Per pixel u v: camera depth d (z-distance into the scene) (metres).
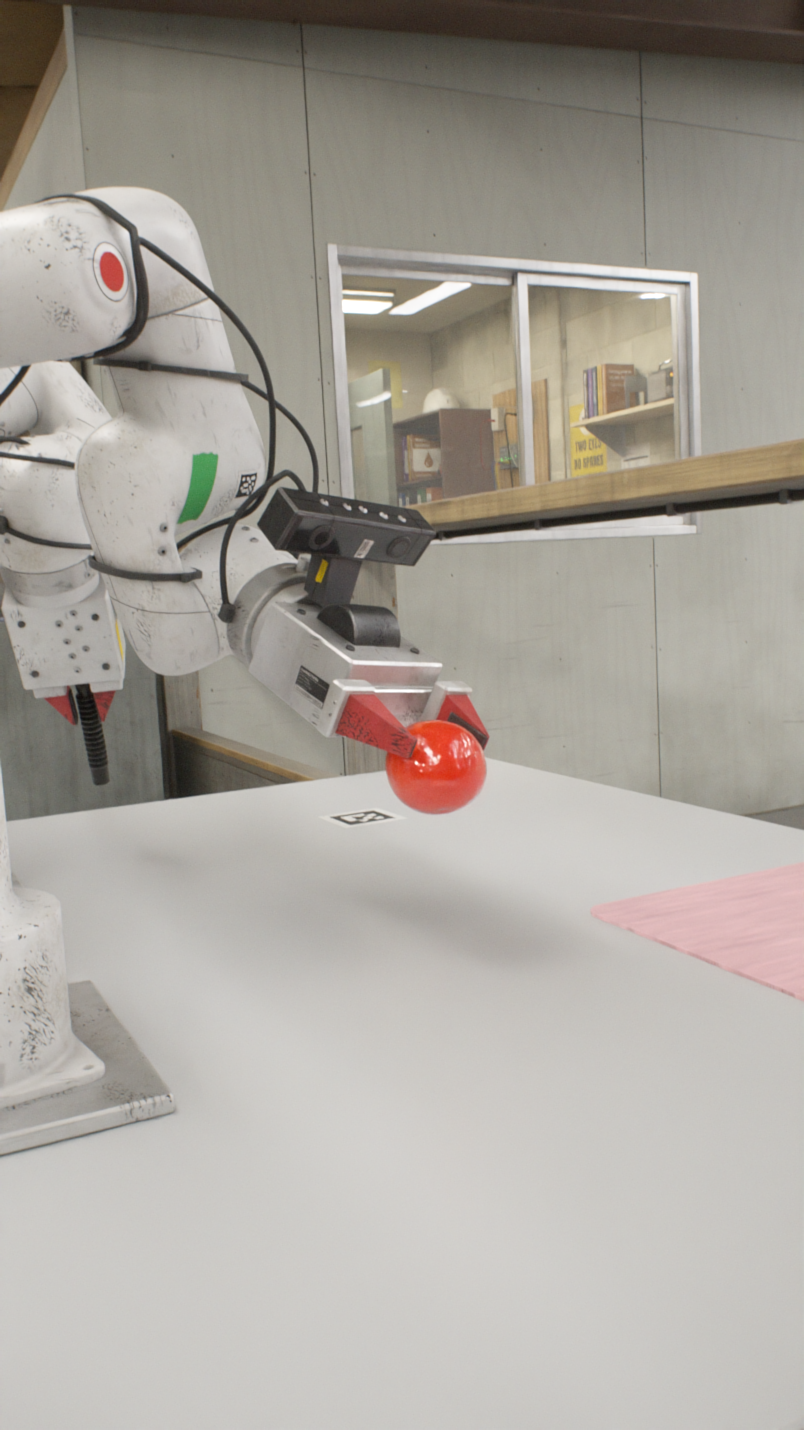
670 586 4.135
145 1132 0.514
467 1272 0.399
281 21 3.287
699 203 4.057
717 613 4.237
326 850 1.029
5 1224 0.445
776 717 4.401
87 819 1.227
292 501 0.688
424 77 3.570
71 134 3.254
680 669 4.184
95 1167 0.486
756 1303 0.374
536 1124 0.502
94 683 0.981
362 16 3.317
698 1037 0.585
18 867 1.027
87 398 0.890
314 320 3.478
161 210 0.676
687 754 4.228
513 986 0.670
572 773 4.015
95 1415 0.340
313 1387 0.346
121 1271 0.411
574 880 0.888
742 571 4.273
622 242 3.932
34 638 0.933
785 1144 0.474
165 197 0.691
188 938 0.794
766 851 0.944
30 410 0.890
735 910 0.782
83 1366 0.361
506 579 3.838
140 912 0.864
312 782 1.377
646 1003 0.633
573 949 0.729
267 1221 0.438
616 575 4.029
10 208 4.238
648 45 3.780
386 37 3.506
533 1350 0.358
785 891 0.820
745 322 4.187
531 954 0.723
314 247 3.462
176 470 0.721
